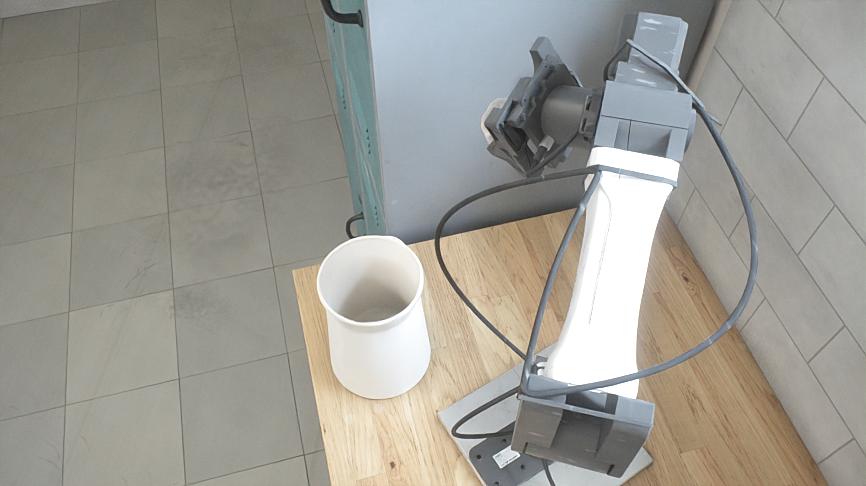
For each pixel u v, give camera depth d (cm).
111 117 256.0
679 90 101.6
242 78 268.2
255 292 212.5
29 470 181.4
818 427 88.6
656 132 52.9
